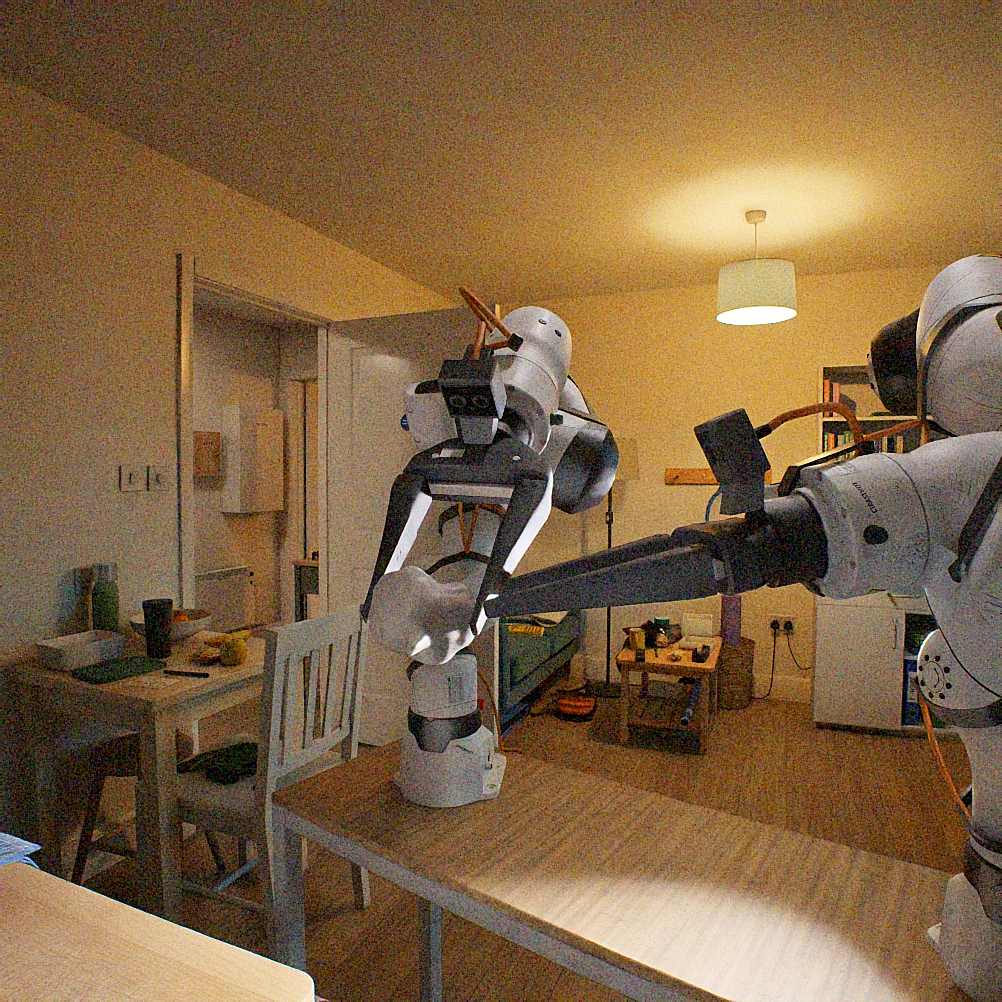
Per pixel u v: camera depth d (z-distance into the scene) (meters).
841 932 0.741
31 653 1.902
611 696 3.861
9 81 1.792
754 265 2.693
